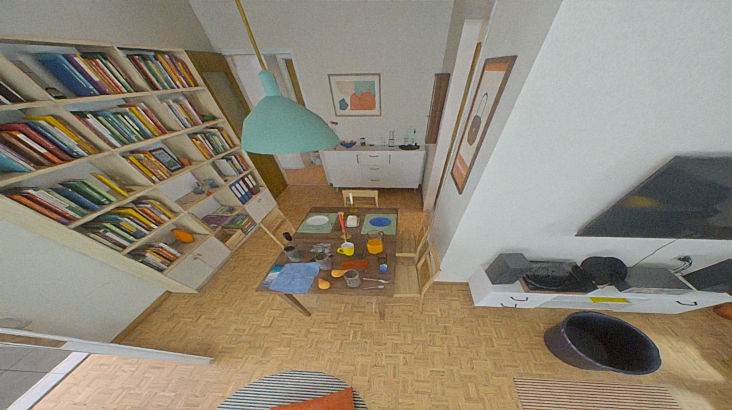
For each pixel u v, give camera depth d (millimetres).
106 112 1402
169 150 2031
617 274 1418
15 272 1260
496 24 1003
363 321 1884
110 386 1521
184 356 1427
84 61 1297
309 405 1313
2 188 1189
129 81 1505
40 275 1350
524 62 741
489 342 1725
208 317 1936
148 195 1770
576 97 758
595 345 1691
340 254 1509
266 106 642
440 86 2052
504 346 1698
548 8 631
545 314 1911
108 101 1590
